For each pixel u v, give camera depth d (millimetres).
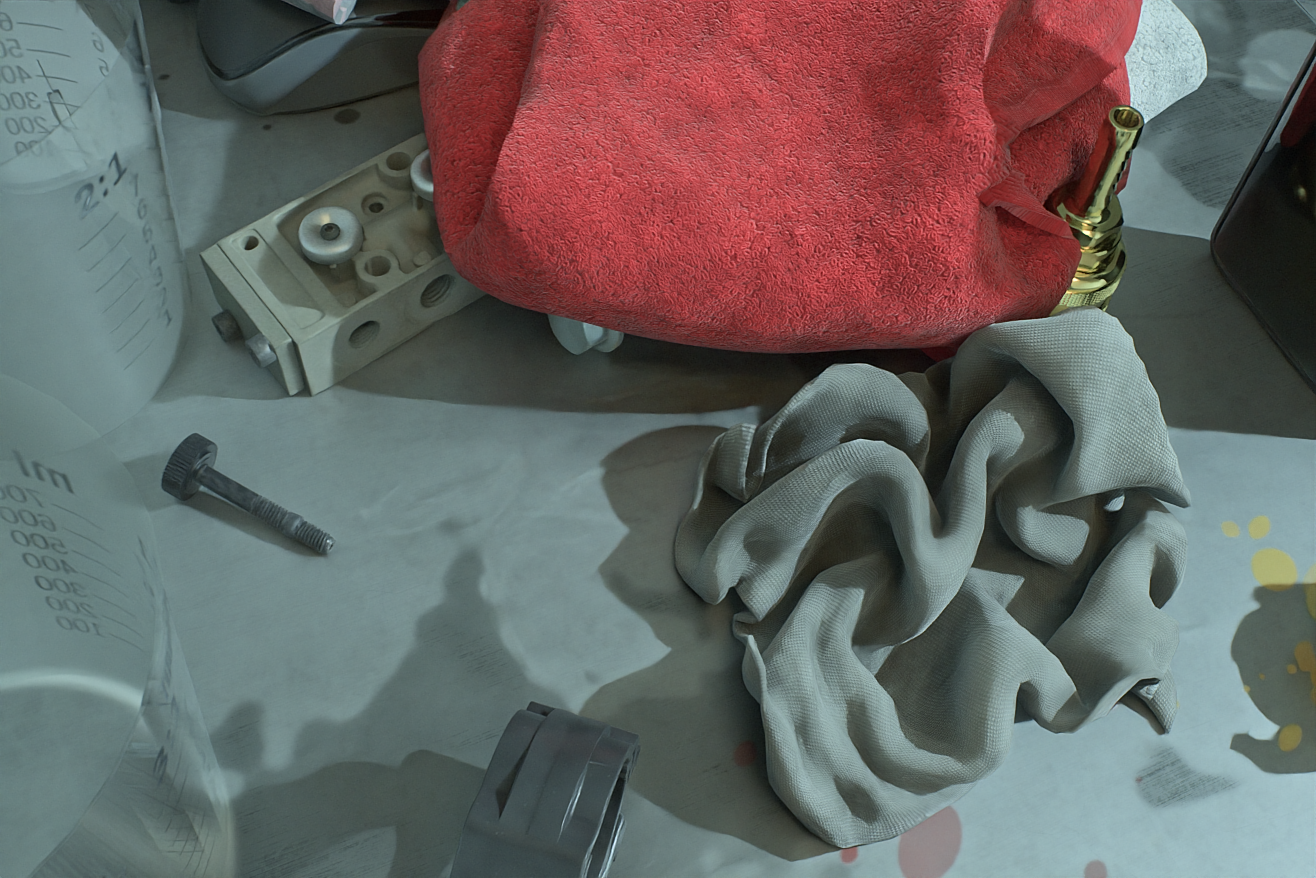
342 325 392
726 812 348
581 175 358
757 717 361
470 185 390
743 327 370
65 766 348
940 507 373
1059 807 352
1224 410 416
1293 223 406
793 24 385
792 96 381
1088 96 400
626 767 313
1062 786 355
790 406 367
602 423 406
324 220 401
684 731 359
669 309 367
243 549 381
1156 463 355
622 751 299
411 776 350
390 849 340
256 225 406
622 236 358
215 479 380
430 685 363
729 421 408
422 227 416
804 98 381
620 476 397
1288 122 395
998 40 383
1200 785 356
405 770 351
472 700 361
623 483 396
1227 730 364
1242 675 372
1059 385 357
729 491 379
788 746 330
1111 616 349
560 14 385
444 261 402
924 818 346
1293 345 422
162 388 407
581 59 378
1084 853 346
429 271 401
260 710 357
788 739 331
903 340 375
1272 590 385
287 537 383
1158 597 362
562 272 362
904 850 344
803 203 369
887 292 362
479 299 427
